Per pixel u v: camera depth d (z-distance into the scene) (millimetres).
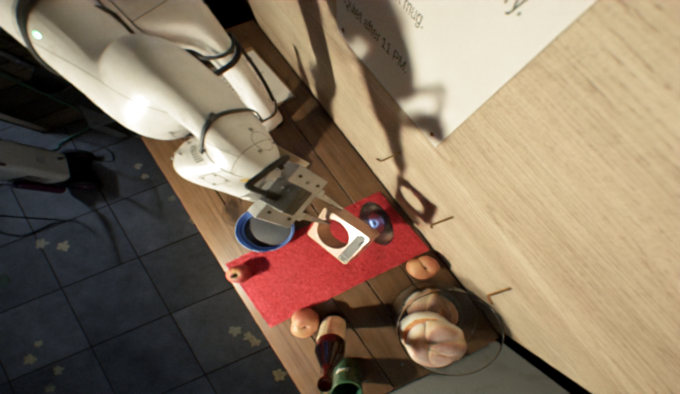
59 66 172
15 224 1571
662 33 97
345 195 670
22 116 1504
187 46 273
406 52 236
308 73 611
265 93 375
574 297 255
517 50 147
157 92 166
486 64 171
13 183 1298
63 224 1568
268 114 403
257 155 210
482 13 151
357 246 393
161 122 202
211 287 1493
